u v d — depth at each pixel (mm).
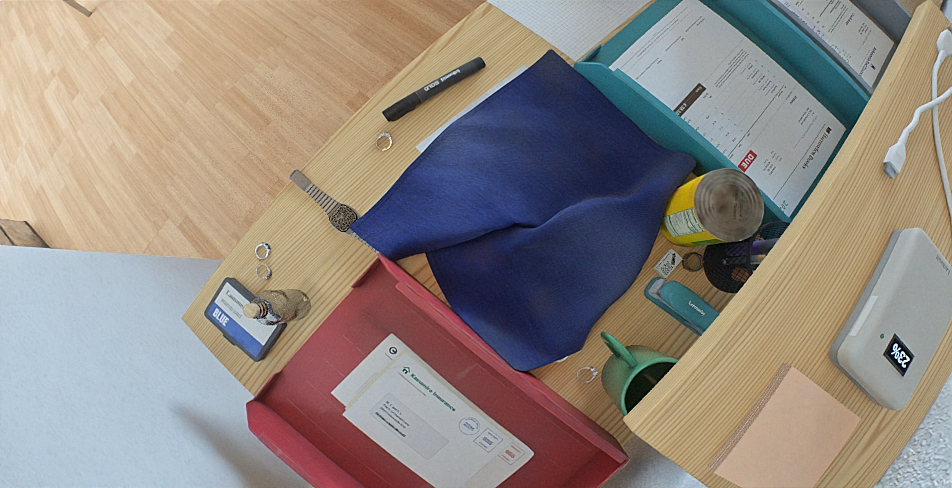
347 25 1207
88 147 1191
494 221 436
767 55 465
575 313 447
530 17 471
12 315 338
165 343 593
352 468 445
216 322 439
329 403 448
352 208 455
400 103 448
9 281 363
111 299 550
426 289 448
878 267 186
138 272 673
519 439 448
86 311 477
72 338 416
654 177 419
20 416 264
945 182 189
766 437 178
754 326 189
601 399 454
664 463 408
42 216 1179
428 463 442
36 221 1178
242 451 539
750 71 464
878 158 193
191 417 511
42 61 1209
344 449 446
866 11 474
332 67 1201
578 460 447
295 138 1192
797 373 179
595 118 462
